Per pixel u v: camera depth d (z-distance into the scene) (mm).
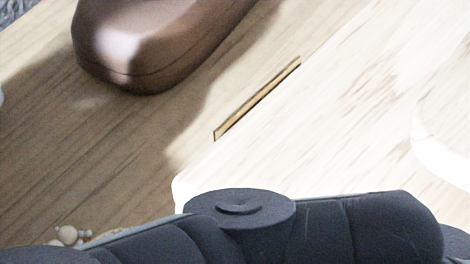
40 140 569
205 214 168
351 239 169
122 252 155
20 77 599
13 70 603
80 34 569
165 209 536
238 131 389
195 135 565
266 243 165
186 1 570
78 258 153
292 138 386
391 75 403
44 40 617
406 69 404
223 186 373
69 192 545
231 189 177
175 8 567
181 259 157
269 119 392
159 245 158
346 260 168
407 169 374
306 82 403
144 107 580
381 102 394
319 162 378
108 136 568
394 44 413
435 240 172
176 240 159
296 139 385
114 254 155
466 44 347
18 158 561
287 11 622
